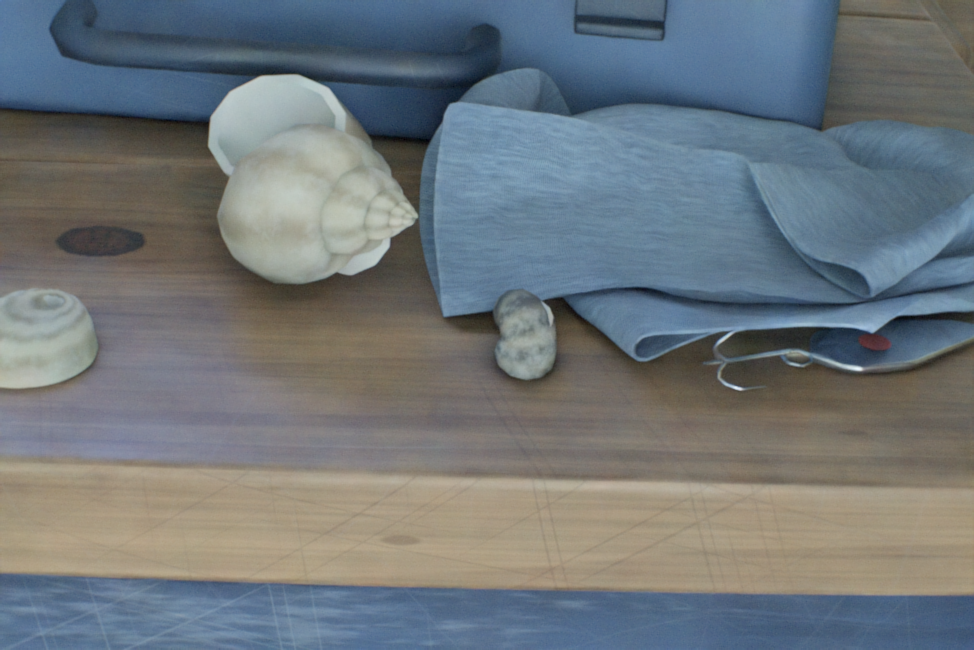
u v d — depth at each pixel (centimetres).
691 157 50.6
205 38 50.1
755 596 46.1
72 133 54.0
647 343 45.1
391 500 40.2
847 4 68.3
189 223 49.4
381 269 47.9
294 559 40.7
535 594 45.7
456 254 46.9
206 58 49.9
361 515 40.3
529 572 41.2
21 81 54.2
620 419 42.3
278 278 45.6
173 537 40.3
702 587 41.6
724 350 45.4
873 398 43.8
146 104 54.3
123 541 40.3
